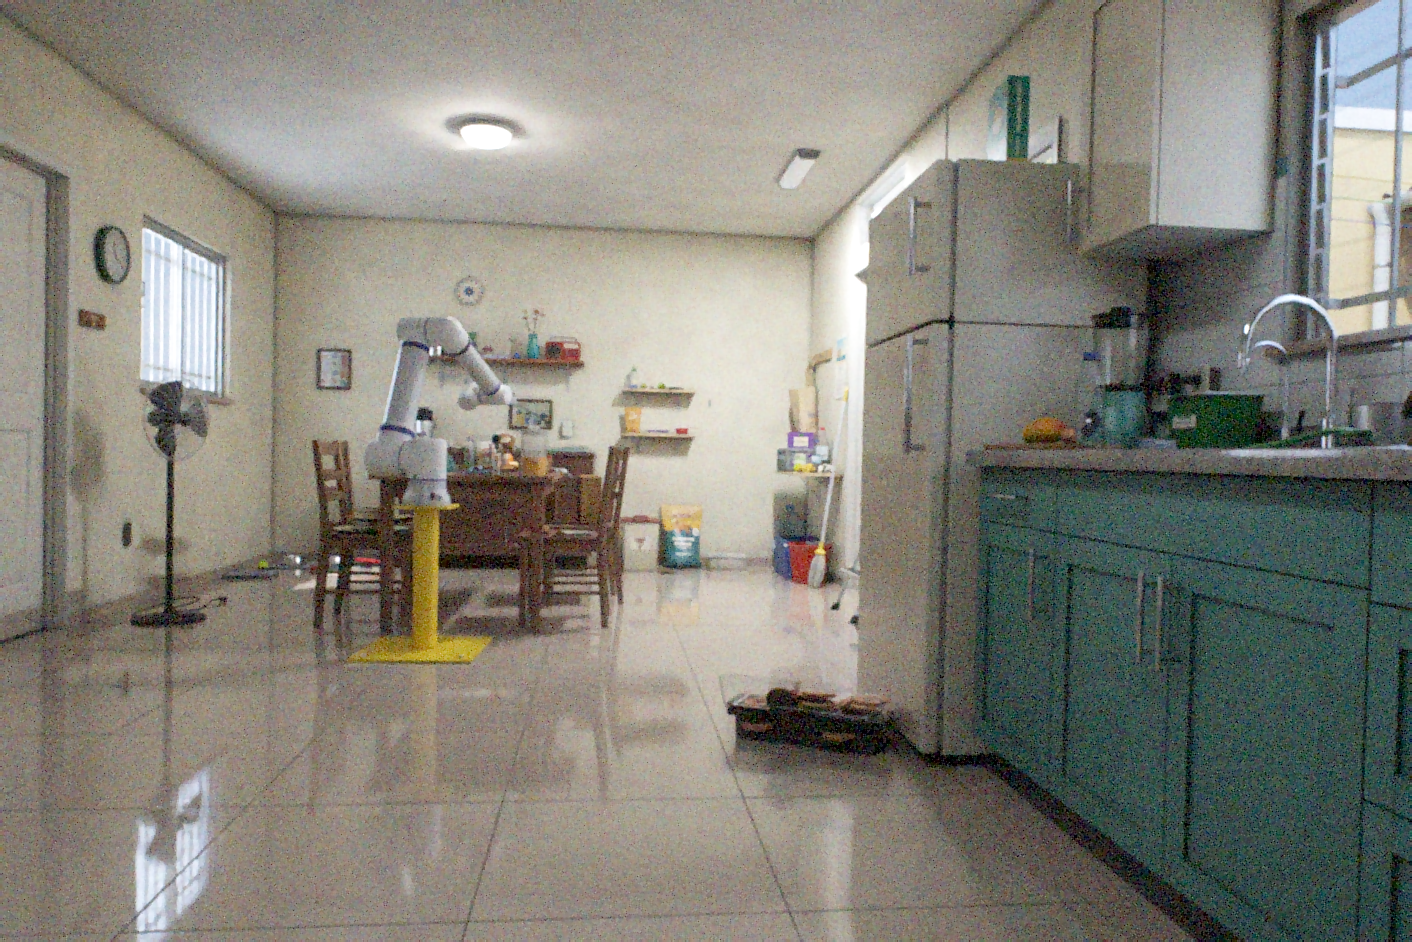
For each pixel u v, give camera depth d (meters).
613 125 5.020
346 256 7.125
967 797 2.459
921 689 2.686
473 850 2.067
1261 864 1.495
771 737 2.897
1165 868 1.734
